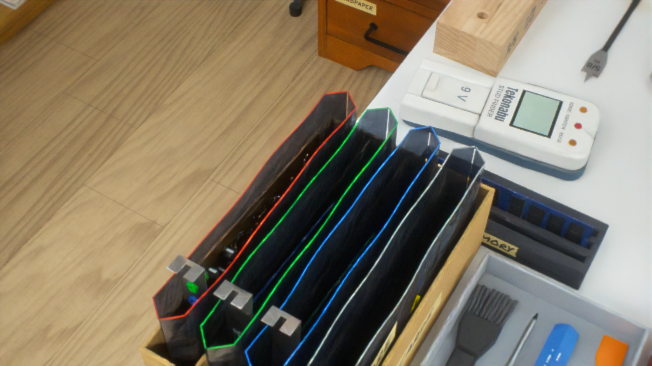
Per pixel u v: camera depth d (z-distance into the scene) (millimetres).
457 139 710
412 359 590
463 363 579
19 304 1372
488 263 624
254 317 486
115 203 1497
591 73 759
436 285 548
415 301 536
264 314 498
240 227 546
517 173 694
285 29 1771
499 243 637
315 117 595
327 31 1658
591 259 619
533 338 600
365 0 1547
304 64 1708
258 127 1606
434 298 563
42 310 1366
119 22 1783
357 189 560
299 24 1780
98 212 1485
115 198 1503
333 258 546
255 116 1623
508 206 645
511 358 578
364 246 577
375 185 560
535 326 605
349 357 556
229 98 1651
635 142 715
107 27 1774
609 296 624
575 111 696
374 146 614
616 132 722
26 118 1618
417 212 548
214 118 1619
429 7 1483
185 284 512
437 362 588
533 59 775
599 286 629
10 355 1317
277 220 551
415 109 705
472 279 603
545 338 600
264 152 1569
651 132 722
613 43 789
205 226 1468
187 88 1667
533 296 620
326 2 1607
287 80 1681
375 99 744
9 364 1308
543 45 786
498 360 589
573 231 625
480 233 620
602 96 747
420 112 705
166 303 511
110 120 1615
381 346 513
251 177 1533
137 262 1423
